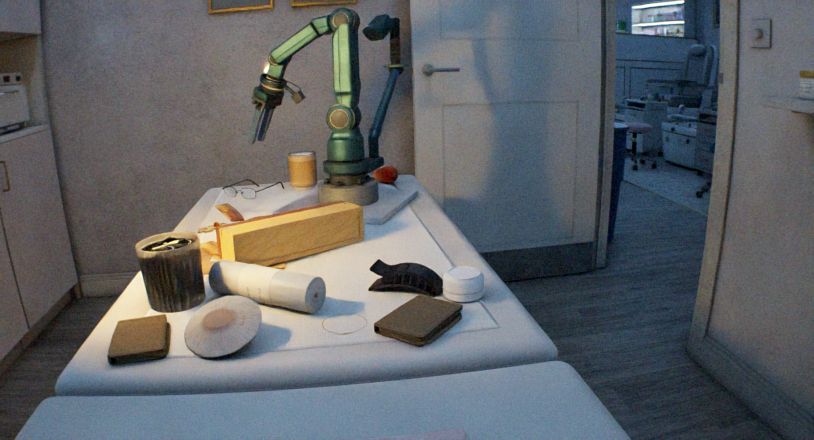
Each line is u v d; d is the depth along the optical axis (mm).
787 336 1383
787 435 1337
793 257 1358
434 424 526
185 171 2529
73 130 2391
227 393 590
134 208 2543
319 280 780
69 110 2361
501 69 2372
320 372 641
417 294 833
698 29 6921
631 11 8267
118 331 693
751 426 1436
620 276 2668
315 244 1020
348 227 1066
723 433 1430
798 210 1329
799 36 1240
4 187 1902
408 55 2516
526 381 591
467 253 1001
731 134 1587
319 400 572
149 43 2334
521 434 501
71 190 2470
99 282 2603
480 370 657
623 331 2118
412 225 1181
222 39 2380
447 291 802
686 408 1580
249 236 922
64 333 2215
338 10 1194
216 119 2481
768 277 1470
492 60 2354
